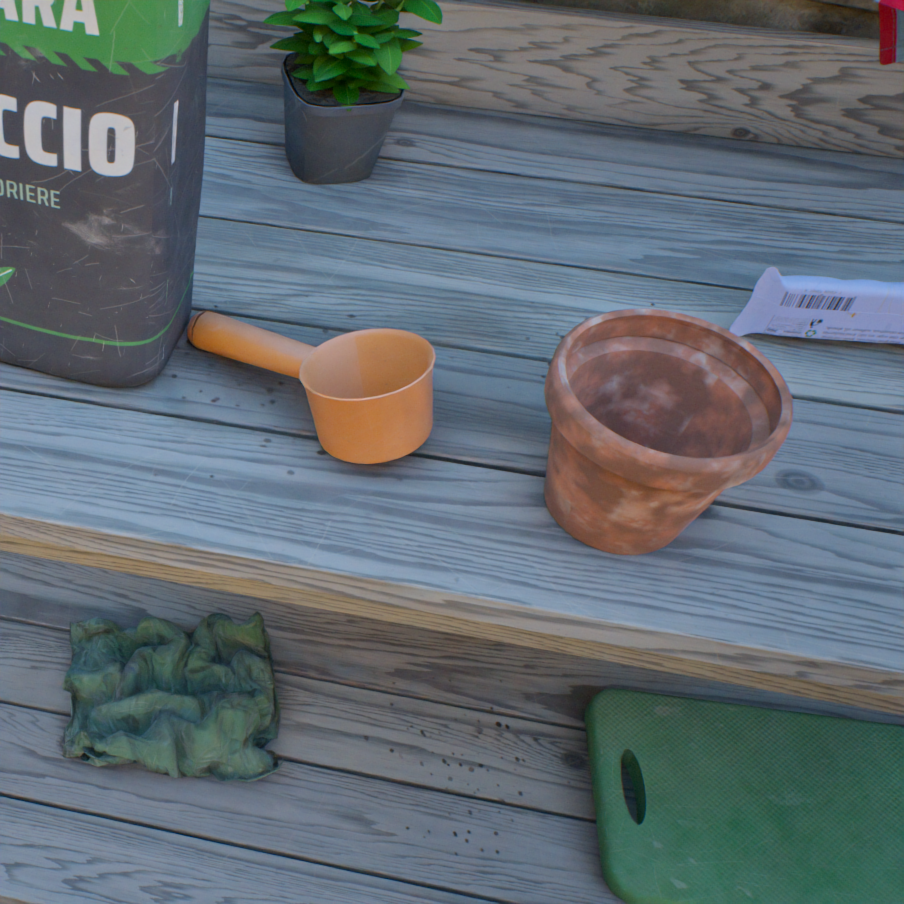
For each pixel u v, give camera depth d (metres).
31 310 0.799
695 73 0.993
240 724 1.299
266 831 1.284
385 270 0.919
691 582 0.728
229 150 1.022
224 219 0.966
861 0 0.961
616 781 1.287
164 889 1.244
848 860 1.229
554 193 0.980
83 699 1.362
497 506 0.768
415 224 0.955
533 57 1.014
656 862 1.229
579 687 1.395
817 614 0.713
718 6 0.997
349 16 0.877
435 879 1.249
